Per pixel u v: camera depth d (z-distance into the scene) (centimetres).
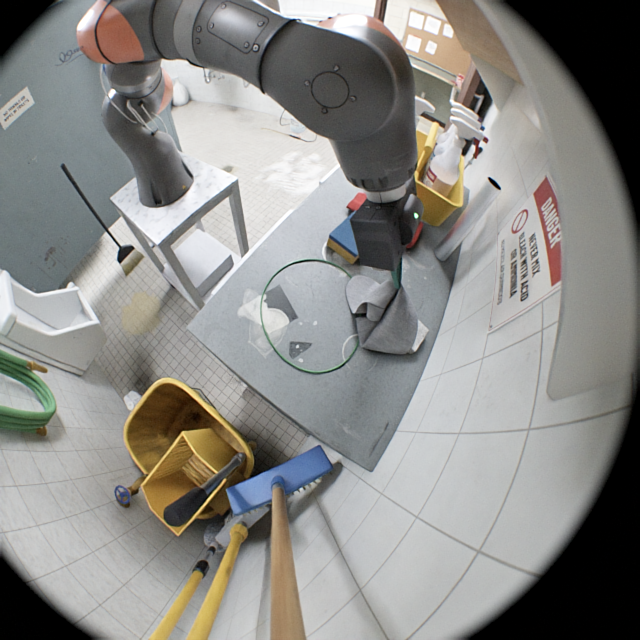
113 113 42.5
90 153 93.9
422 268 51.7
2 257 70.2
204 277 117.3
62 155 78.6
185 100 285.6
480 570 6.0
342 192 61.6
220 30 13.2
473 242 47.0
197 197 76.7
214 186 78.9
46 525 20.5
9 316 48.8
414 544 14.3
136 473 72.3
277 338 44.8
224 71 19.4
